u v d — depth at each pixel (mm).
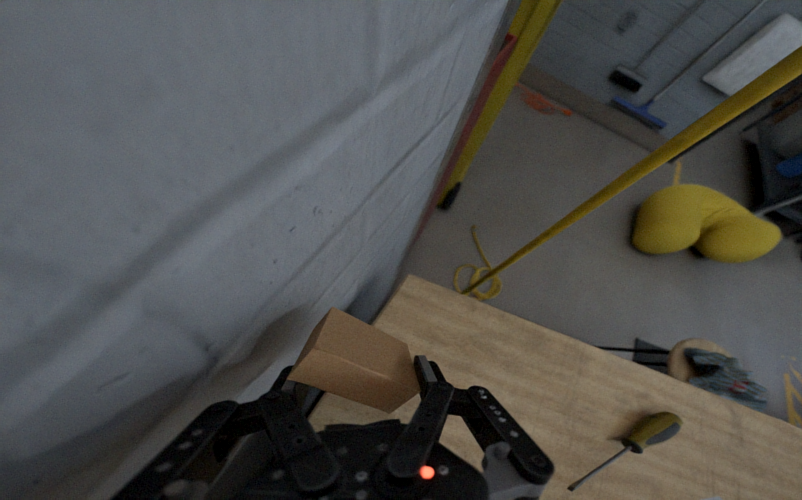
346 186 141
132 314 71
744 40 1666
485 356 350
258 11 55
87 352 66
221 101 59
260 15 56
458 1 129
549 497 311
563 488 319
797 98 2717
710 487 373
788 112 3481
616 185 246
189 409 134
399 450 88
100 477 101
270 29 59
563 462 330
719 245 1778
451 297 366
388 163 178
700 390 429
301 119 84
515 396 342
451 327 351
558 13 1807
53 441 73
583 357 391
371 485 82
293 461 81
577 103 2259
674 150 201
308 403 818
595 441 351
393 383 146
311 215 126
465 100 268
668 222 1659
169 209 63
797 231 2502
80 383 70
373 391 146
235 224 85
